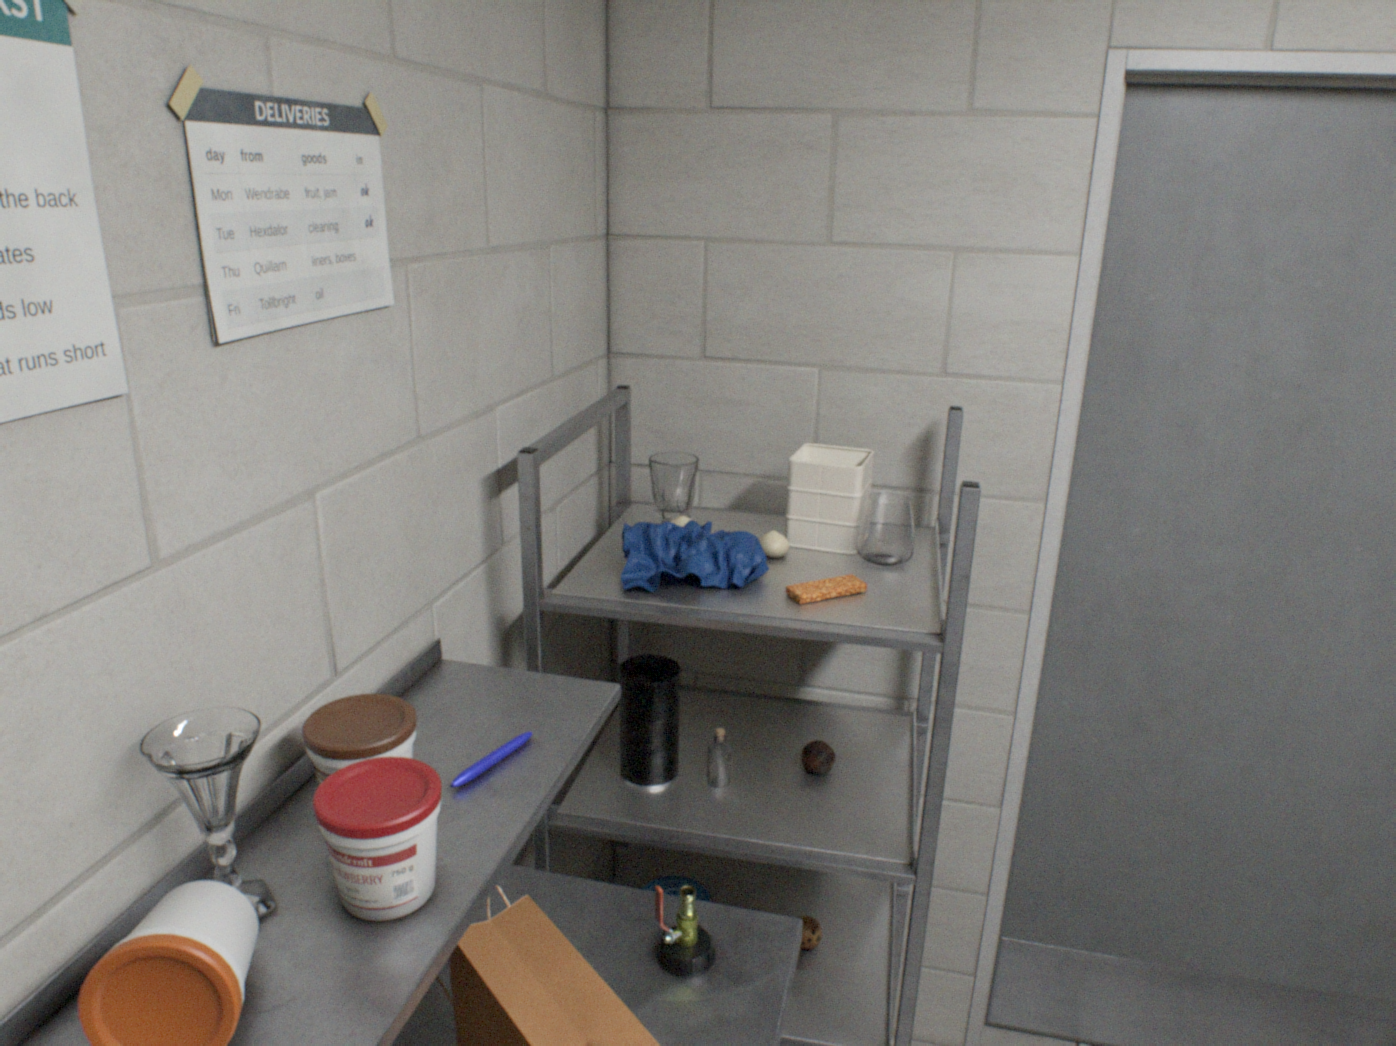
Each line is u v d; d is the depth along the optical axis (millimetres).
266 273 906
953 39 1582
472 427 1360
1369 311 1630
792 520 1624
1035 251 1654
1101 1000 2177
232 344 878
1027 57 1564
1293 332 1669
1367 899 1955
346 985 776
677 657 2066
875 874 1442
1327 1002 2046
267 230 901
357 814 818
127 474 773
